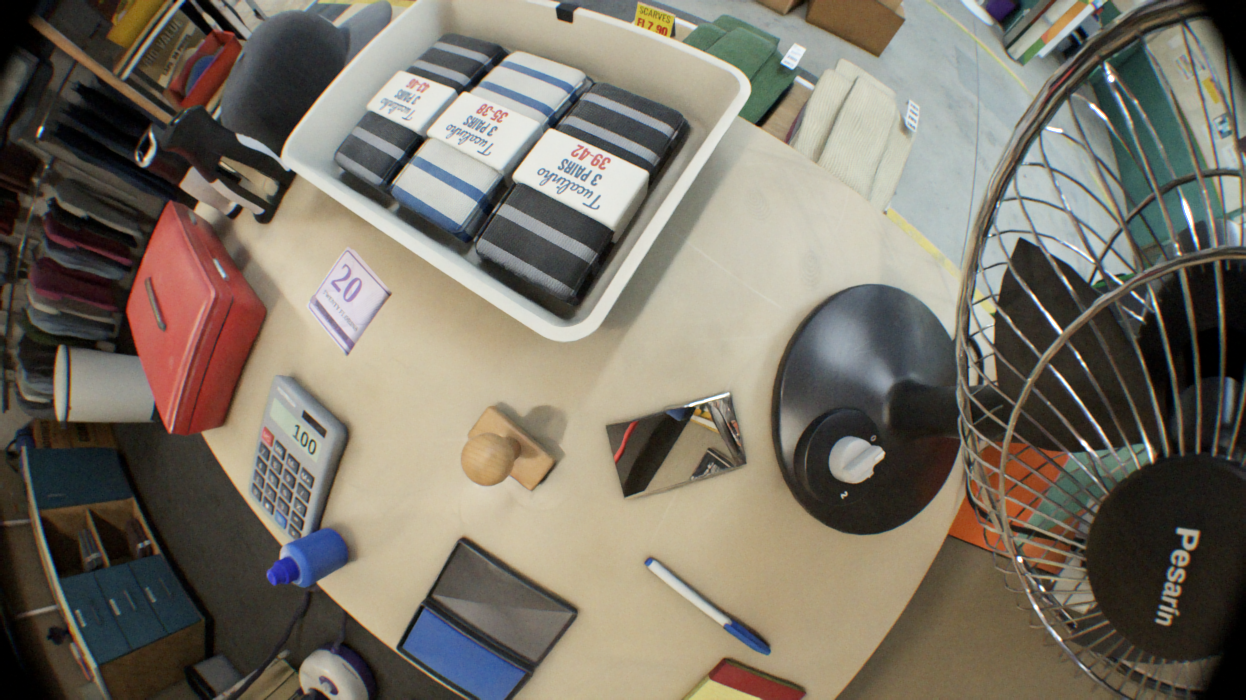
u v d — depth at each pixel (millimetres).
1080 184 61
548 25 264
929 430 198
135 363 849
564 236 254
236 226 298
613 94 268
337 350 281
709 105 272
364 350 281
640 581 260
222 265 251
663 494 268
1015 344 97
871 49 1198
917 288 286
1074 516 54
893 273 288
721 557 262
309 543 223
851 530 249
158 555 816
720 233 290
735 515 266
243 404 274
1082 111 1318
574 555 263
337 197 223
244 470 266
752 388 277
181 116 143
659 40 237
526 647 250
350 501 266
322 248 292
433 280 287
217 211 302
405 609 255
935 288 286
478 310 284
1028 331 87
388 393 277
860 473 208
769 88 567
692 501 268
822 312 267
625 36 246
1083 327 59
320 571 218
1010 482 240
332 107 251
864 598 255
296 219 296
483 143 259
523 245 254
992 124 1200
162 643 499
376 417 274
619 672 250
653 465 265
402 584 258
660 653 252
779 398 262
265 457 251
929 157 1154
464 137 260
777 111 613
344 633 885
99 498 605
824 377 254
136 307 204
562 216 255
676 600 258
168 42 445
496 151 258
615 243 285
